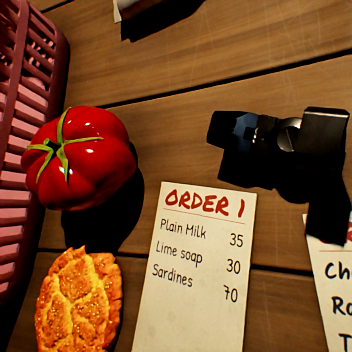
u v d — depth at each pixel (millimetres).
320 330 181
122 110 297
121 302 248
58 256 298
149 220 255
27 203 301
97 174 220
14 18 294
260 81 230
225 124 202
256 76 239
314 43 216
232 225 215
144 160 271
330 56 211
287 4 232
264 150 194
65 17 371
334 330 176
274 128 187
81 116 237
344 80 201
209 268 218
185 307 221
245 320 201
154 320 231
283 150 180
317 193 195
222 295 209
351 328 172
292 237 197
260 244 206
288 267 195
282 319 191
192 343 214
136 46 305
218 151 236
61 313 262
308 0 225
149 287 239
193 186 238
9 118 285
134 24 312
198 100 255
